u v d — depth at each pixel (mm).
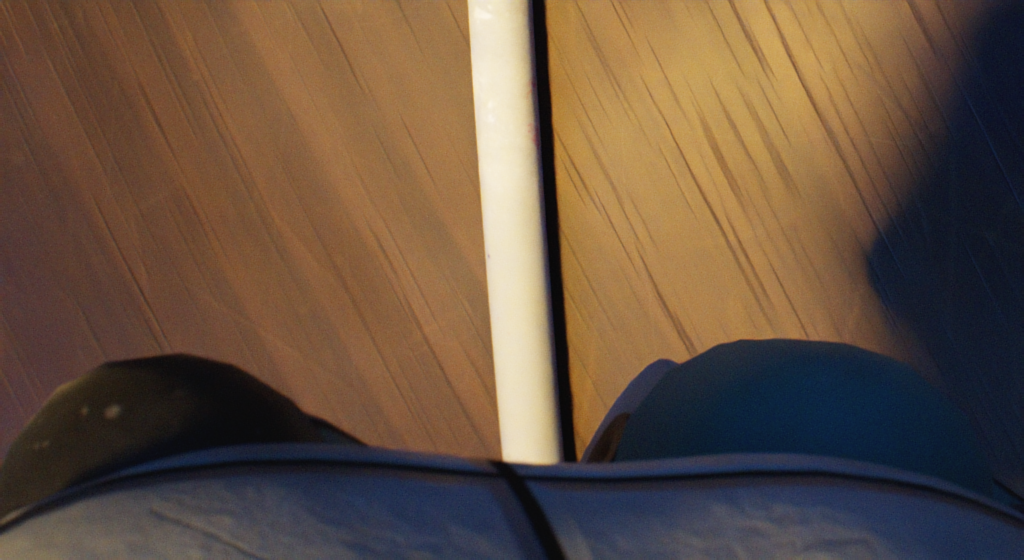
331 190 225
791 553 56
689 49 215
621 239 220
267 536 53
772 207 216
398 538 53
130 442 63
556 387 219
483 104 212
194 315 231
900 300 215
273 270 228
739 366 83
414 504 56
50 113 230
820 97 213
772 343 88
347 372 228
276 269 228
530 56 213
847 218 215
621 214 219
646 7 215
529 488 59
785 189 215
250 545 52
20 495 63
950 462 78
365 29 221
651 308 220
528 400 215
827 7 212
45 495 62
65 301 234
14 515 57
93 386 66
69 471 62
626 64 217
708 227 218
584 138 219
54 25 229
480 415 226
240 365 230
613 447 95
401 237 224
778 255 217
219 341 230
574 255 221
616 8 216
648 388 97
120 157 229
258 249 228
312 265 227
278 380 230
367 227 225
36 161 232
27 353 236
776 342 88
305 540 53
